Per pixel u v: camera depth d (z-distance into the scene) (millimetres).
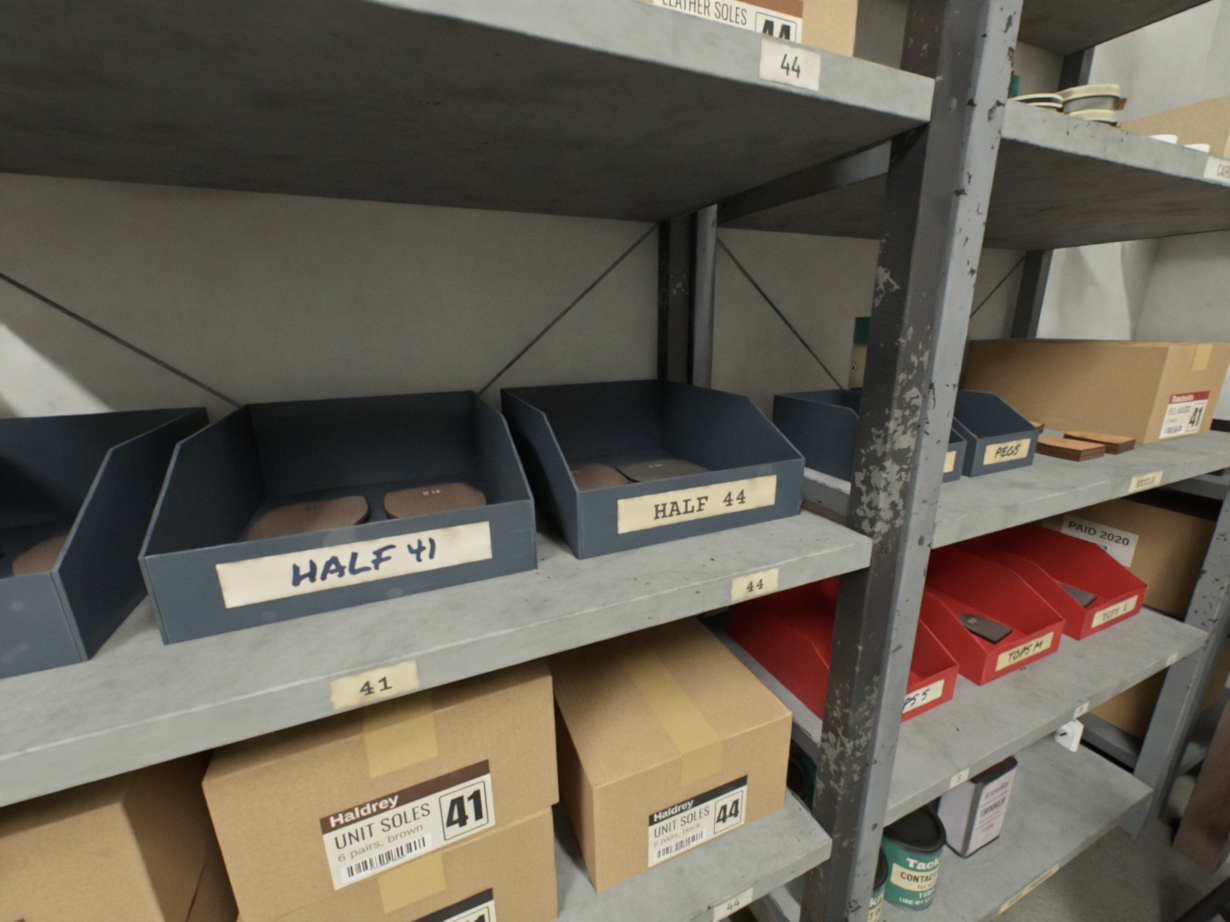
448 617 345
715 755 524
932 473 471
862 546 457
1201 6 1176
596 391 711
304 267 600
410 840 400
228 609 326
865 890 616
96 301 534
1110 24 896
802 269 895
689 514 460
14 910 302
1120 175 515
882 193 581
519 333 721
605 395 719
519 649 337
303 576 339
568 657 653
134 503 375
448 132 382
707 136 395
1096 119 543
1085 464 687
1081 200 625
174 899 356
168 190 536
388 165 461
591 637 359
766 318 888
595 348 773
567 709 566
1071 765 1068
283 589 336
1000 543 1191
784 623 772
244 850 346
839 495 595
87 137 386
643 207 642
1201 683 999
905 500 464
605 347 779
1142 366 780
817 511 1059
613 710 564
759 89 315
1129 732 1172
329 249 606
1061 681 796
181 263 554
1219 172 550
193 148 412
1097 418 839
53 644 294
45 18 235
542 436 487
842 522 1100
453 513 371
